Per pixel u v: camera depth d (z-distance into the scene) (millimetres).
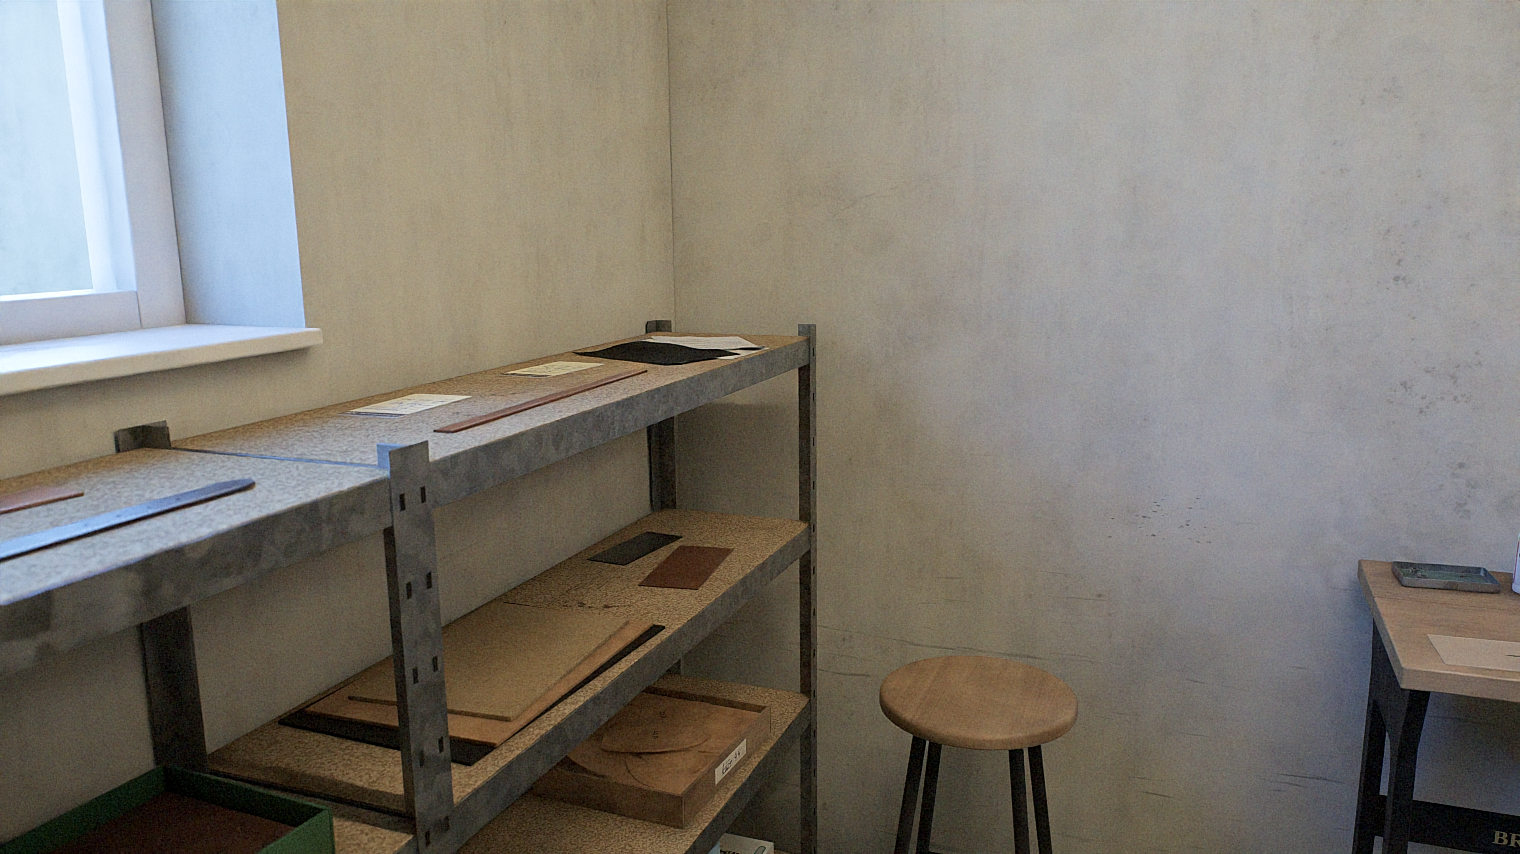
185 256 1277
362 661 1353
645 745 1732
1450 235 1619
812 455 1919
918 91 1852
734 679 2185
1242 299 1734
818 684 2121
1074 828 1990
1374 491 1717
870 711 2092
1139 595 1874
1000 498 1929
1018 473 1909
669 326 1994
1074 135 1777
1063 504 1892
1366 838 1675
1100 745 1945
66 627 663
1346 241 1668
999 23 1787
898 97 1865
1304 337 1712
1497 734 1717
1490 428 1646
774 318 2017
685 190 2033
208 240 1261
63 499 850
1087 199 1788
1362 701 1778
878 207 1912
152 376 1058
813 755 2027
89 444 1003
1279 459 1757
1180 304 1767
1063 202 1802
